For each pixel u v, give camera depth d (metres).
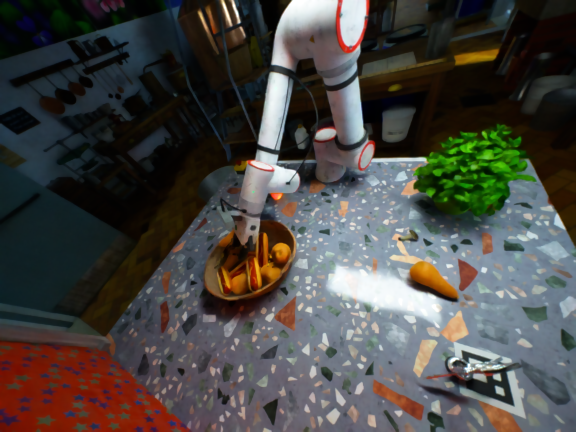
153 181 3.190
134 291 1.976
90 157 2.919
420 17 5.128
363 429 0.408
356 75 0.498
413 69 1.348
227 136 2.566
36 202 1.678
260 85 4.561
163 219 2.656
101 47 2.807
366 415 0.419
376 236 0.675
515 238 0.546
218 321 0.649
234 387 0.521
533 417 0.357
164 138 3.909
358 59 1.826
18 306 1.637
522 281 0.483
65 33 2.569
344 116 0.580
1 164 1.508
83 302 1.986
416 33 2.068
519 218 0.576
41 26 2.386
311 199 0.882
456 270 0.540
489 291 0.490
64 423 0.360
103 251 2.133
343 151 0.702
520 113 1.954
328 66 0.460
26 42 2.298
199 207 2.583
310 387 0.475
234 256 0.707
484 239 0.568
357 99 0.549
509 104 2.080
